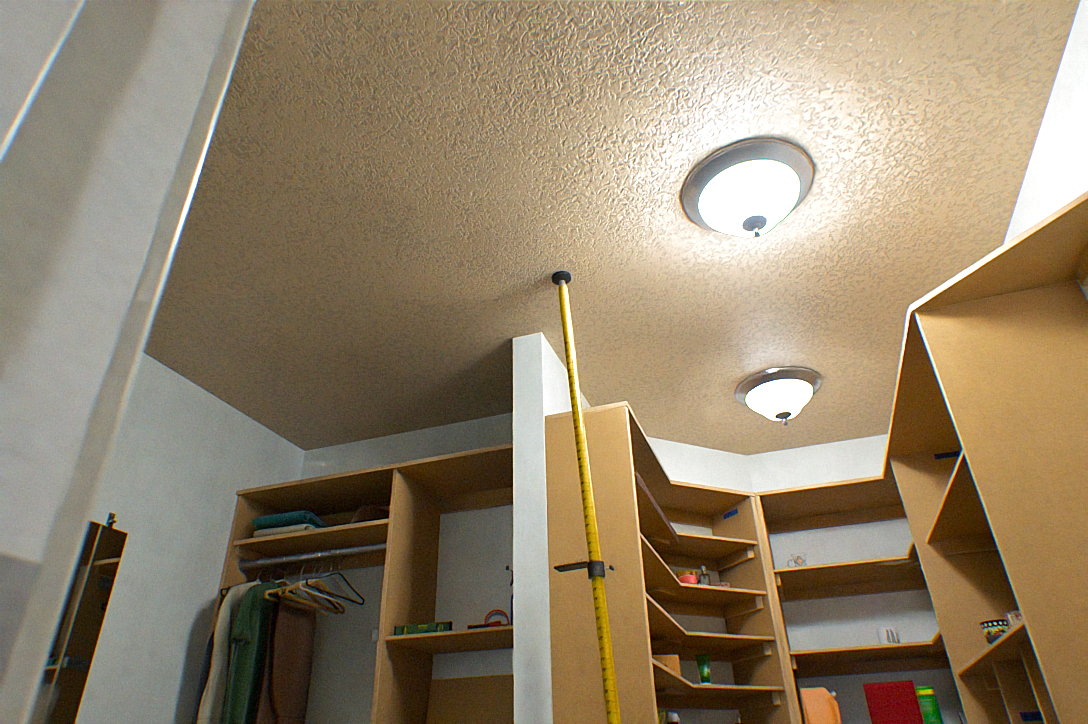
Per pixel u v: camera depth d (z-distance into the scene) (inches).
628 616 83.12
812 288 99.29
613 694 69.39
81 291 6.34
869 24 64.35
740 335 109.56
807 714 112.58
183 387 117.18
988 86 70.39
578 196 82.81
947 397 72.66
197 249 89.74
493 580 116.43
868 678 123.72
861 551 133.85
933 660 120.95
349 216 85.04
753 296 100.70
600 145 76.19
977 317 75.50
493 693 106.74
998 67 68.50
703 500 130.43
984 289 74.79
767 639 115.72
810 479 143.59
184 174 8.20
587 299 100.63
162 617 104.65
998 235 90.10
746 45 66.02
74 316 6.23
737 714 114.01
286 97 70.12
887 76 69.21
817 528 138.29
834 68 68.33
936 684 119.83
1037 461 66.92
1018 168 80.09
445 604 117.41
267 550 122.83
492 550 119.08
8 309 5.67
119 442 103.49
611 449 94.29
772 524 141.25
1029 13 63.62
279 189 80.96
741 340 110.83
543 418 100.17
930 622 124.43
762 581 121.67
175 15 8.23
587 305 101.91
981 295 75.73
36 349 5.83
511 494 121.97
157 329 105.26
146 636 101.47
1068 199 72.23
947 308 77.14
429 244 89.73
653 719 76.93
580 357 114.43
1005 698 82.62
